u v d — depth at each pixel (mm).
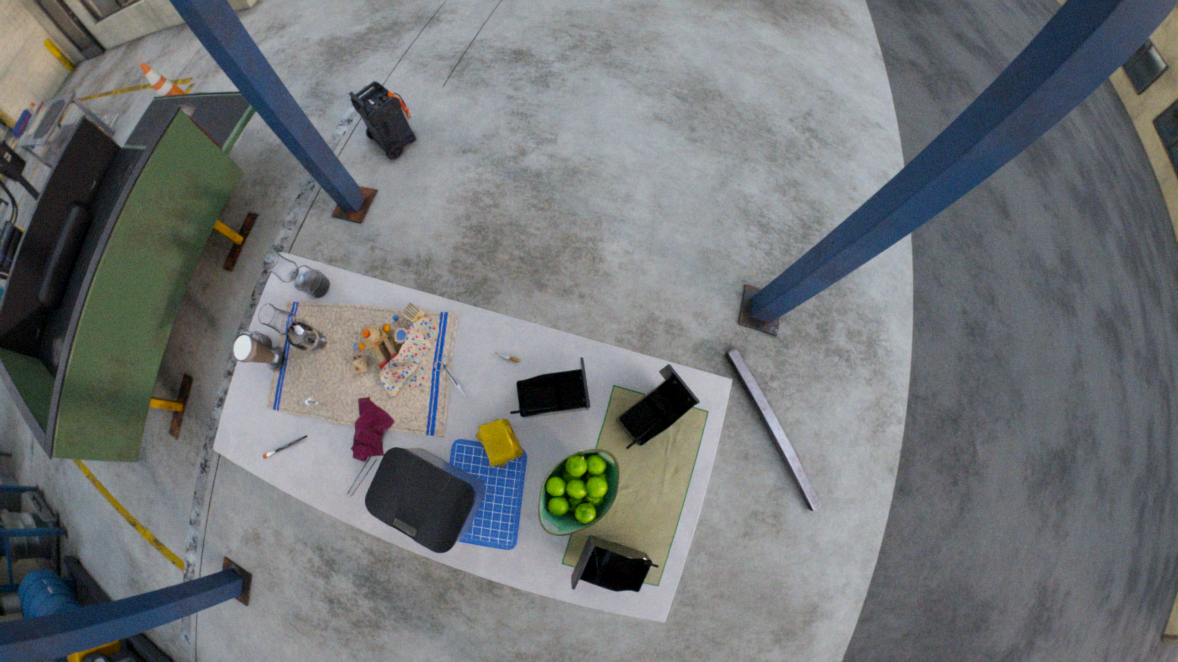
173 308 1600
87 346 1089
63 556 1541
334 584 1729
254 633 1618
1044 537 1691
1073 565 1582
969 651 1535
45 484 1678
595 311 2074
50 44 2293
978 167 681
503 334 1263
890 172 2339
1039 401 1950
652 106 2392
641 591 1087
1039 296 2154
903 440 1916
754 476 1887
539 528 1131
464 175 2257
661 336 2048
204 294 2088
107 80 2839
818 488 1866
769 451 1915
